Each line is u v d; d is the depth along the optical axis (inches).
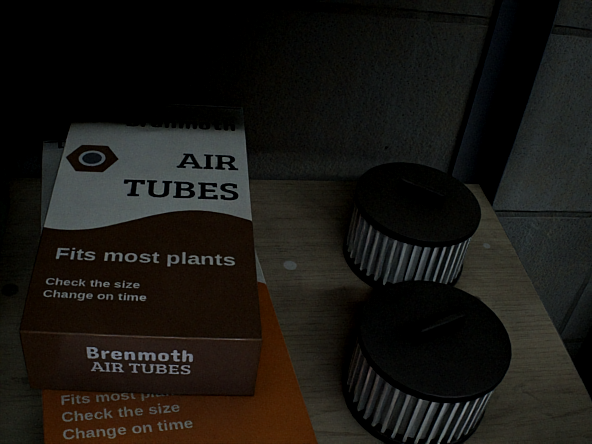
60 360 15.40
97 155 19.86
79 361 15.46
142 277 16.46
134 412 15.90
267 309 18.91
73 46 24.06
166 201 18.67
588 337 38.66
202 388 16.35
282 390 16.93
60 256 16.63
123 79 25.15
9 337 20.72
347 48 25.62
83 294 15.81
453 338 19.46
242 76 25.77
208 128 21.54
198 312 15.85
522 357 22.61
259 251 25.08
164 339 15.21
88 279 16.18
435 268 23.57
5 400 18.99
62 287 15.88
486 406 20.91
